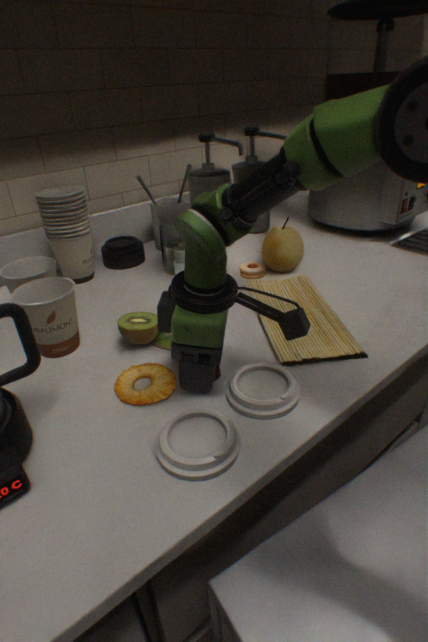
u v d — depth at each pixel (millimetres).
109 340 581
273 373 480
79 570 304
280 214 1072
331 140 248
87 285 746
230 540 426
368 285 692
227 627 373
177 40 804
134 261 804
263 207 316
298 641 342
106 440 417
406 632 343
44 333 521
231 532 420
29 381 508
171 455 374
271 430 419
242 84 943
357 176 826
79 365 533
